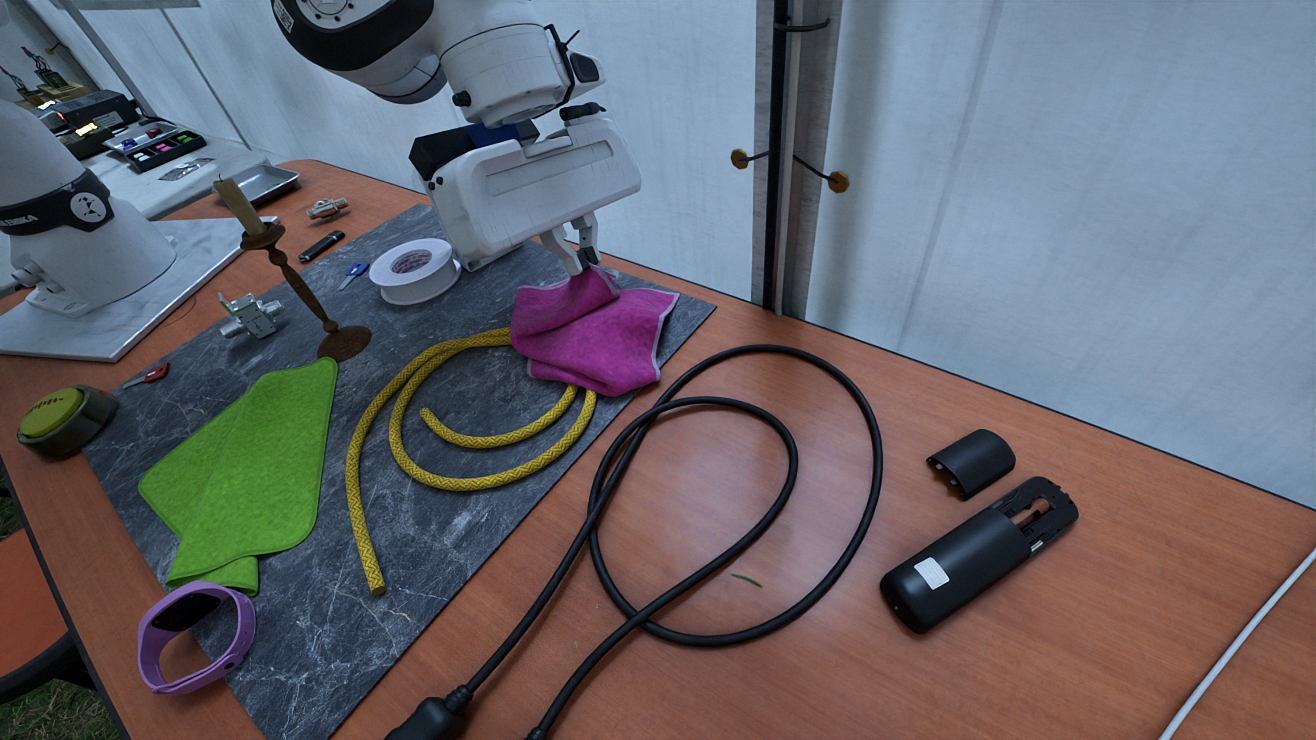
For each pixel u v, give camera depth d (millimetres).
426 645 302
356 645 298
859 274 471
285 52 726
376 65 324
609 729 272
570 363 430
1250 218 278
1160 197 299
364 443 409
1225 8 223
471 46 329
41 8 1308
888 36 323
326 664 289
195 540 334
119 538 347
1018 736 262
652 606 307
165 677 279
